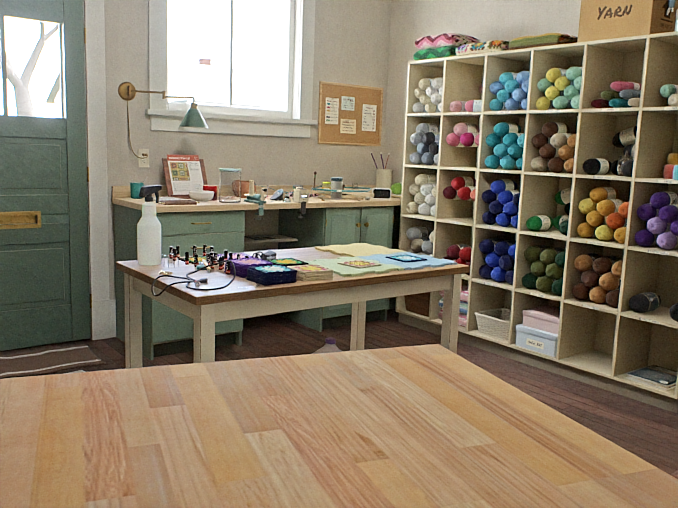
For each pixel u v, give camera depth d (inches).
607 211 138.98
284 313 191.73
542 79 149.93
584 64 139.51
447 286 110.57
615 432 120.27
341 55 197.04
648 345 146.35
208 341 84.13
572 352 152.57
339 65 197.14
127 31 158.58
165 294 92.60
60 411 29.05
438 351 39.87
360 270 100.78
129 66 160.08
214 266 101.76
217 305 84.86
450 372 36.14
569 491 23.76
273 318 190.88
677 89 128.11
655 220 131.18
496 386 34.23
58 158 152.90
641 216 132.96
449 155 175.47
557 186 161.87
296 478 23.95
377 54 205.13
